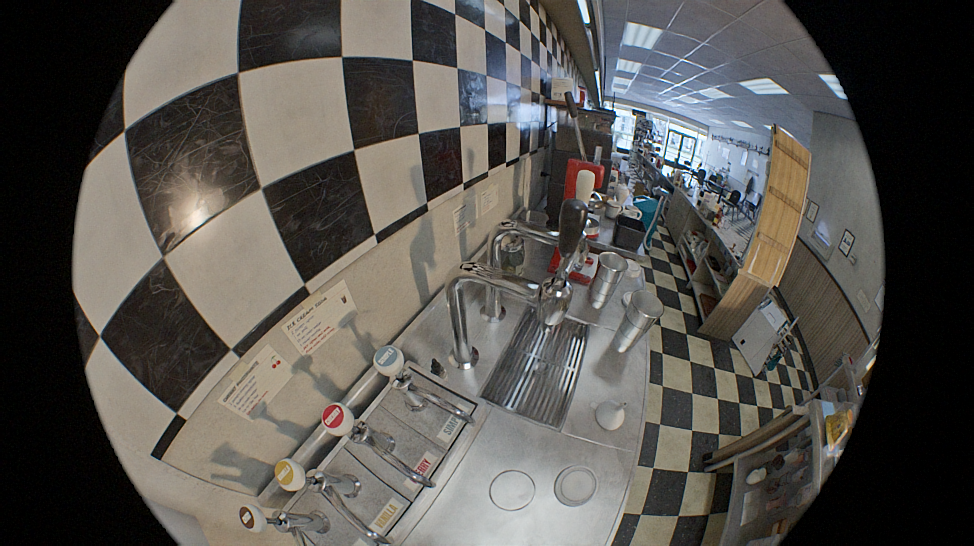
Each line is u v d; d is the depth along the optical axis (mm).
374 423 344
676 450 780
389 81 262
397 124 314
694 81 2446
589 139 764
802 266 959
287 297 236
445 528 254
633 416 413
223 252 144
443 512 284
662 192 2052
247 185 153
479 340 639
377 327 424
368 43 196
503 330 665
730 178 5228
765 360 891
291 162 193
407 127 335
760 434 316
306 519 137
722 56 945
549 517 264
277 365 232
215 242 133
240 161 135
